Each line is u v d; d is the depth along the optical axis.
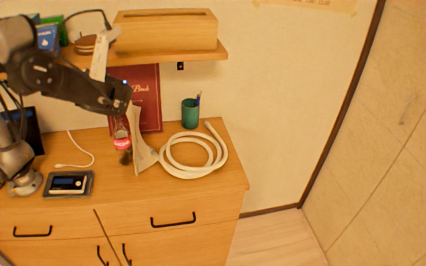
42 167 0.759
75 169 0.768
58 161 0.786
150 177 0.771
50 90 0.404
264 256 1.390
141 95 0.856
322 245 1.405
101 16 0.705
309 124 1.191
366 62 0.989
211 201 0.784
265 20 0.827
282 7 0.806
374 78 0.958
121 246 0.857
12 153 0.604
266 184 1.417
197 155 0.856
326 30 0.893
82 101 0.477
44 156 0.797
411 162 0.808
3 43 0.318
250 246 1.438
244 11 0.794
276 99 1.053
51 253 0.814
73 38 0.667
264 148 1.224
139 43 0.627
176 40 0.642
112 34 0.461
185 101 0.940
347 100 1.115
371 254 1.009
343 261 1.209
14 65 0.356
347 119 1.156
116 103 0.548
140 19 0.610
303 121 1.169
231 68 0.919
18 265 0.840
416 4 0.691
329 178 1.329
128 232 0.806
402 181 0.852
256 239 1.475
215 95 0.978
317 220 1.456
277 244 1.452
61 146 0.840
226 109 1.031
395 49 0.827
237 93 0.993
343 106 1.143
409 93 0.794
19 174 0.633
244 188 0.772
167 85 0.907
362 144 1.068
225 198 0.790
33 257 0.815
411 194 0.808
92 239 0.796
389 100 0.893
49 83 0.390
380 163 0.966
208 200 0.778
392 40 0.833
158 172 0.789
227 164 0.833
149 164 0.806
